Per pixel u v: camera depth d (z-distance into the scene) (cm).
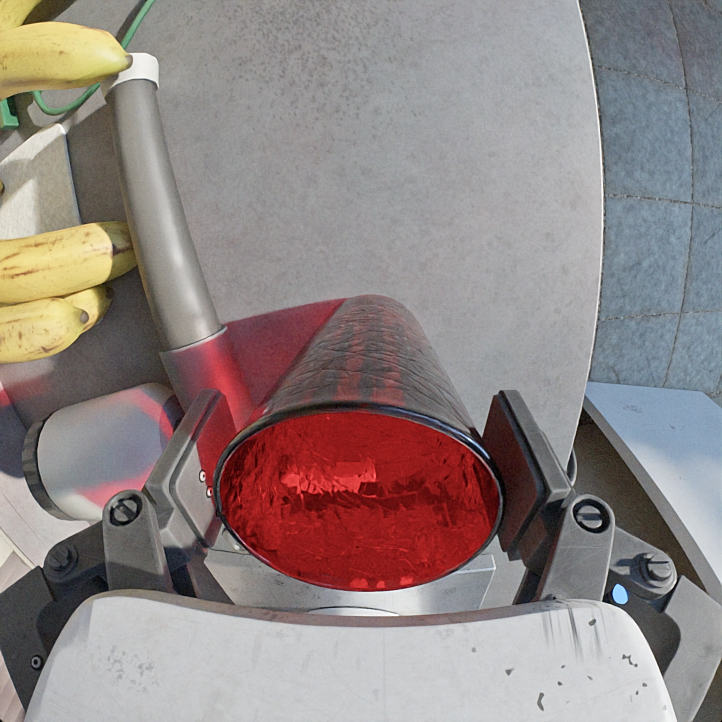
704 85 56.5
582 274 17.0
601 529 5.8
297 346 20.0
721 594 32.8
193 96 13.9
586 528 5.8
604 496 85.4
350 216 16.7
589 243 16.2
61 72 8.2
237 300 18.9
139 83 11.5
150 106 12.3
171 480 6.8
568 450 22.5
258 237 17.3
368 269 17.8
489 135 14.3
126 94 11.3
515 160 14.8
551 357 19.4
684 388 107.1
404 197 16.1
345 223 16.8
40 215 16.3
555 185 15.1
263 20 12.0
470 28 11.8
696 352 99.7
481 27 11.7
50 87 8.7
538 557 6.6
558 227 16.0
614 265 90.0
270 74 13.4
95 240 13.9
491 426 9.8
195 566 33.1
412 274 17.8
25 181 15.2
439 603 29.9
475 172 15.3
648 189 77.8
